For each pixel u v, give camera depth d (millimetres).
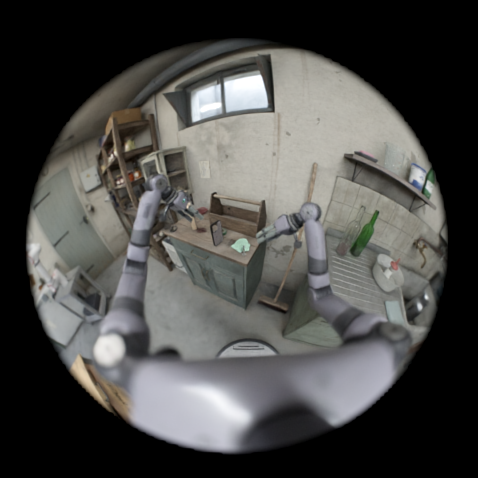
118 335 110
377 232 523
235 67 280
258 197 869
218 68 280
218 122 596
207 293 1395
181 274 1602
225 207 987
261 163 696
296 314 844
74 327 596
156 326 1057
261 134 566
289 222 419
